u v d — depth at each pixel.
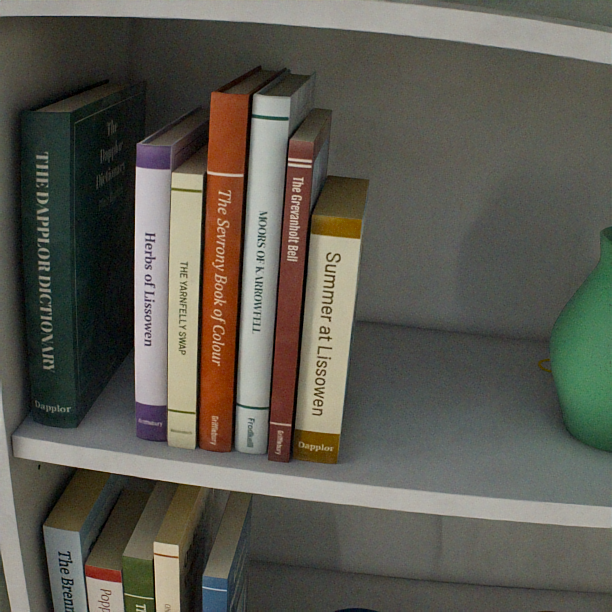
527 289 0.777
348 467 0.568
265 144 0.491
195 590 0.696
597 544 0.879
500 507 0.547
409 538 0.896
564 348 0.591
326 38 0.708
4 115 0.495
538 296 0.778
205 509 0.710
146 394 0.563
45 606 0.656
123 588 0.637
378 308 0.798
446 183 0.747
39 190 0.513
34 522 0.623
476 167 0.738
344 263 0.515
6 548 0.598
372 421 0.629
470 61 0.703
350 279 0.519
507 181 0.740
